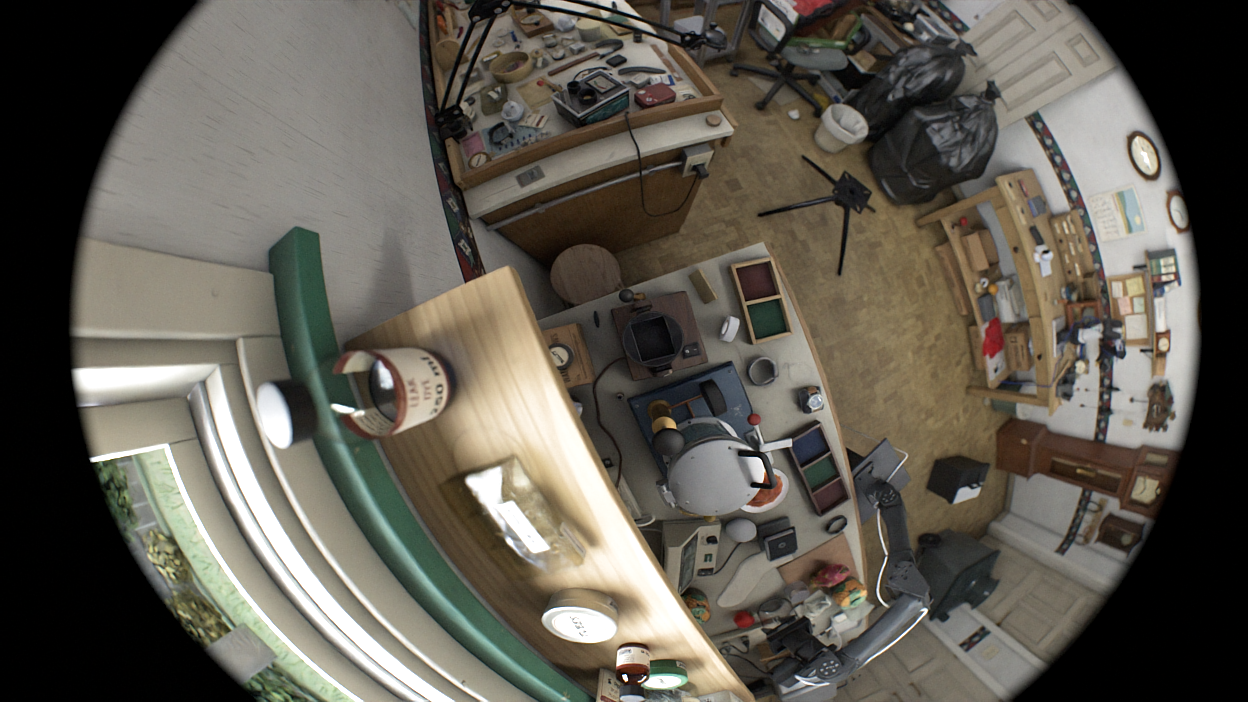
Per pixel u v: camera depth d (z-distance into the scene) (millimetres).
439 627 147
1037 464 1090
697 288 711
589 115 640
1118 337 383
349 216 289
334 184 266
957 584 918
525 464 231
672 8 1664
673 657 220
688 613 230
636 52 709
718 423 644
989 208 1362
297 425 93
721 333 698
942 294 1591
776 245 1607
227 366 111
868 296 1594
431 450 232
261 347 138
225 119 91
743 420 676
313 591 97
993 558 911
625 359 712
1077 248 716
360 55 310
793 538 627
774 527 674
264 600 64
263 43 93
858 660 249
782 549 625
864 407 1570
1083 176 507
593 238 1264
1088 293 718
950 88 912
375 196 351
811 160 1626
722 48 592
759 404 706
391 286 345
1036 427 1221
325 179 250
